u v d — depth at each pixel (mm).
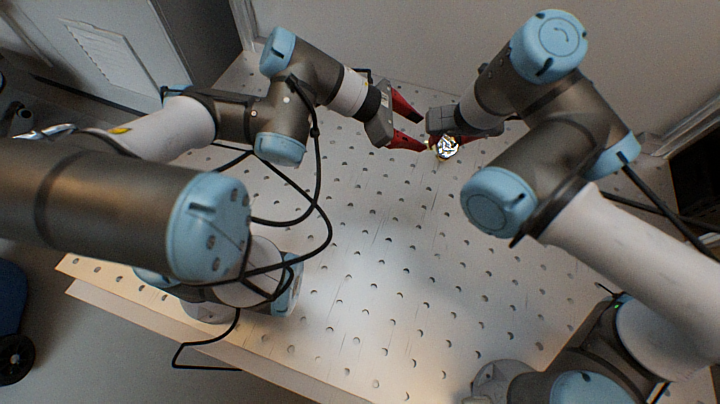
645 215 680
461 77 806
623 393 332
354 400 500
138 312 560
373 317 561
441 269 609
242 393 1097
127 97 1544
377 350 534
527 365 492
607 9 588
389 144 468
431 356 532
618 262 215
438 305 574
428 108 829
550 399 344
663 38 596
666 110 702
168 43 1096
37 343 1162
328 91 404
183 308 531
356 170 723
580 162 246
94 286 581
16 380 1053
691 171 1312
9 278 1119
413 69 835
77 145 226
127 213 178
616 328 362
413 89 865
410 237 641
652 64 637
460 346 540
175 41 1104
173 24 1068
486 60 747
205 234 179
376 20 758
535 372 420
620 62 654
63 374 1114
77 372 1118
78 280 586
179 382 1109
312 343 538
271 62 363
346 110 434
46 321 1201
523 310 573
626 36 613
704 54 595
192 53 1186
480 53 738
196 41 1184
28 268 1302
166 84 1315
